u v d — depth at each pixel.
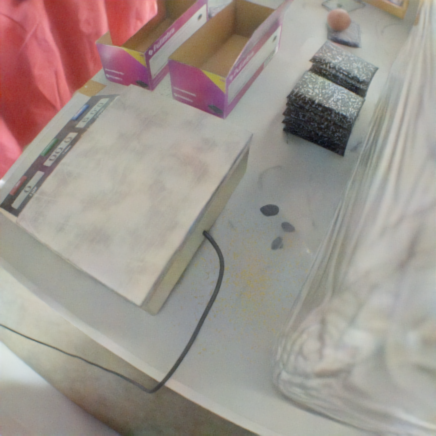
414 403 0.193
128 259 0.463
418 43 0.320
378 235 0.213
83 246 0.470
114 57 0.665
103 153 0.532
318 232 0.594
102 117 0.562
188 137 0.543
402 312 0.147
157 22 0.808
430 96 0.227
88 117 0.615
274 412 0.476
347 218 0.414
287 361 0.340
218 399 0.485
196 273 0.566
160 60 0.693
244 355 0.513
